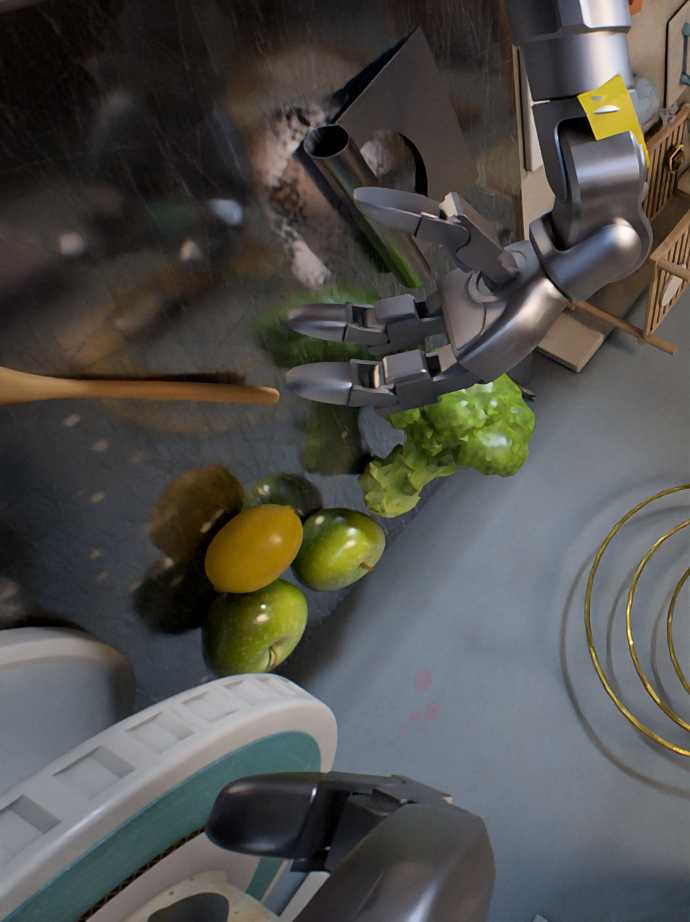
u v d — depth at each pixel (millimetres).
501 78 537
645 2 797
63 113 281
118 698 428
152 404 380
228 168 356
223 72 331
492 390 559
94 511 379
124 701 435
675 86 989
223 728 317
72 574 386
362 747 641
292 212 407
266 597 498
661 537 780
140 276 340
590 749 670
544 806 635
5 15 253
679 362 991
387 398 379
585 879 607
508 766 650
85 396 335
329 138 402
